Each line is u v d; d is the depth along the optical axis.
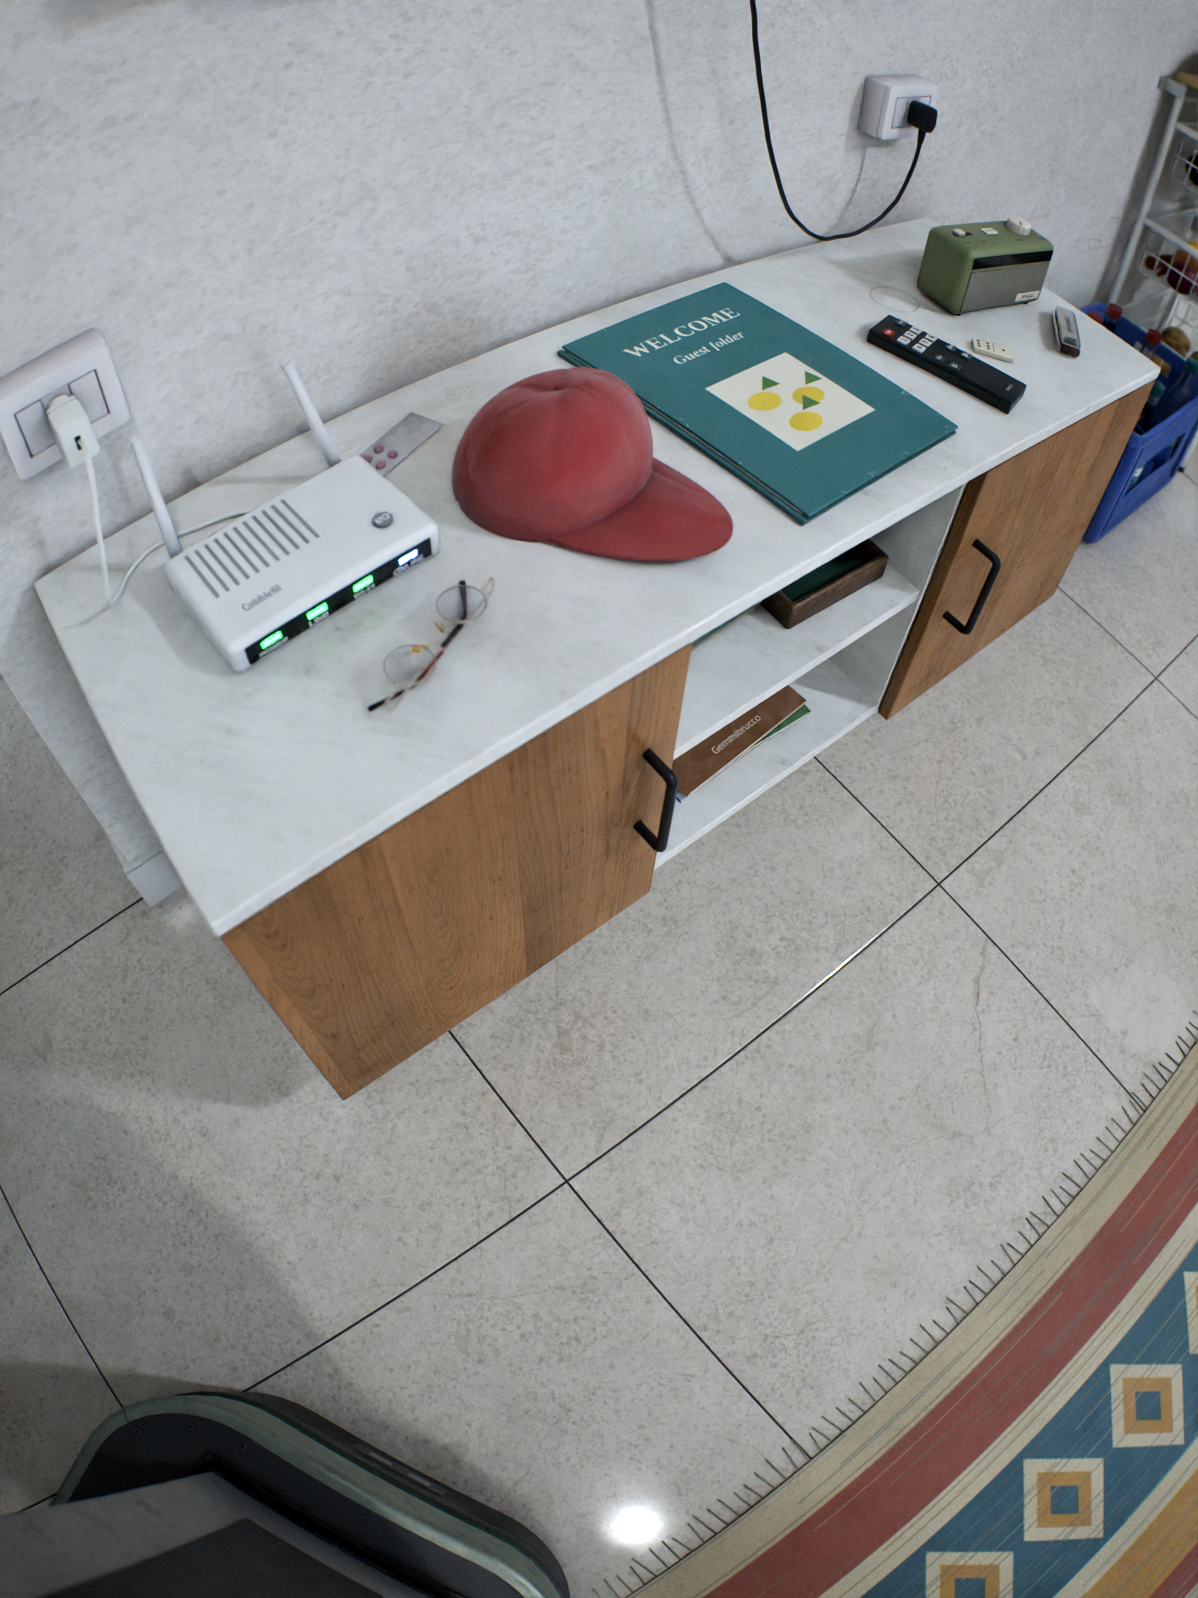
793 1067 1.157
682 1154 1.103
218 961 1.199
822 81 0.883
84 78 0.474
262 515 0.759
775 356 0.928
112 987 1.173
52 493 0.737
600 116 0.783
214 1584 0.432
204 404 0.781
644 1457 0.922
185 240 0.644
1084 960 1.229
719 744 1.203
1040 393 0.950
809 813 1.329
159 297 0.669
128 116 0.524
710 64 0.792
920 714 1.418
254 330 0.757
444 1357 0.975
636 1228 1.059
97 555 0.788
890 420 0.884
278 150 0.630
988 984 1.212
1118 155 1.326
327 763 0.686
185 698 0.712
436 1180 1.079
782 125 0.913
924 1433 0.926
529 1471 0.911
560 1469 0.913
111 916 1.222
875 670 1.227
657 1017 1.185
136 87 0.508
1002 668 1.469
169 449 0.792
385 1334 0.985
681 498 0.794
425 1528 0.673
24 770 1.329
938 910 1.263
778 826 1.318
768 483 0.826
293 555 0.736
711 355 0.922
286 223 0.692
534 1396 0.957
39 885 1.238
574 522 0.776
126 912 1.226
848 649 1.250
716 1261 1.040
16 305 0.584
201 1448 0.692
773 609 1.041
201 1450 0.691
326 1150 1.089
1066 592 1.562
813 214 1.063
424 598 0.762
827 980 1.213
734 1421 0.944
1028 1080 1.147
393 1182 1.075
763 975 1.215
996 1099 1.136
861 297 1.023
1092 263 1.576
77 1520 0.408
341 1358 0.967
